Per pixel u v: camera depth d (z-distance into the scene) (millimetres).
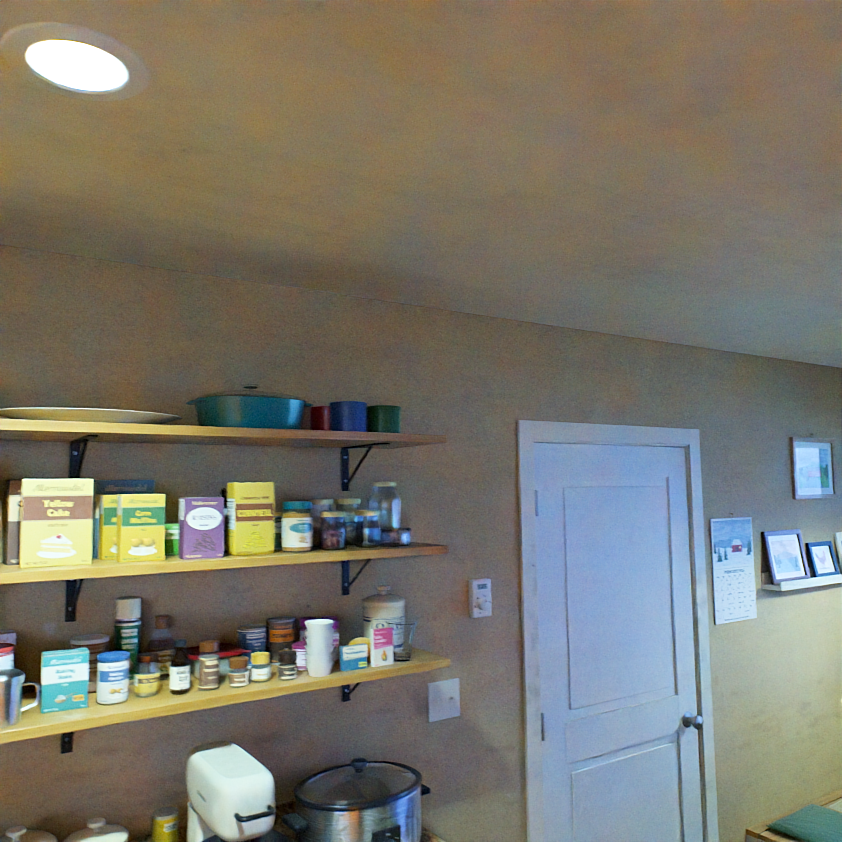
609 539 2801
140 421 1685
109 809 1794
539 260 1953
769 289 2273
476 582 2409
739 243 1840
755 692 3193
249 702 2000
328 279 2098
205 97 1128
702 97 1149
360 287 2184
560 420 2706
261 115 1184
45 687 1556
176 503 1940
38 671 1737
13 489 1631
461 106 1166
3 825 1674
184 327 1989
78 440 1727
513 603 2518
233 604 1999
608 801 2687
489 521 2491
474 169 1395
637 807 2764
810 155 1356
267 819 1529
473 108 1172
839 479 3700
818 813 3121
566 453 2712
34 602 1744
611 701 2745
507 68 1063
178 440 1827
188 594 1937
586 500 2753
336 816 1788
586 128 1242
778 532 3353
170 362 1961
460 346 2486
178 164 1355
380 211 1596
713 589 3098
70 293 1843
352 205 1560
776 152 1342
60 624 1770
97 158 1326
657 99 1153
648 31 981
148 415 1671
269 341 2118
